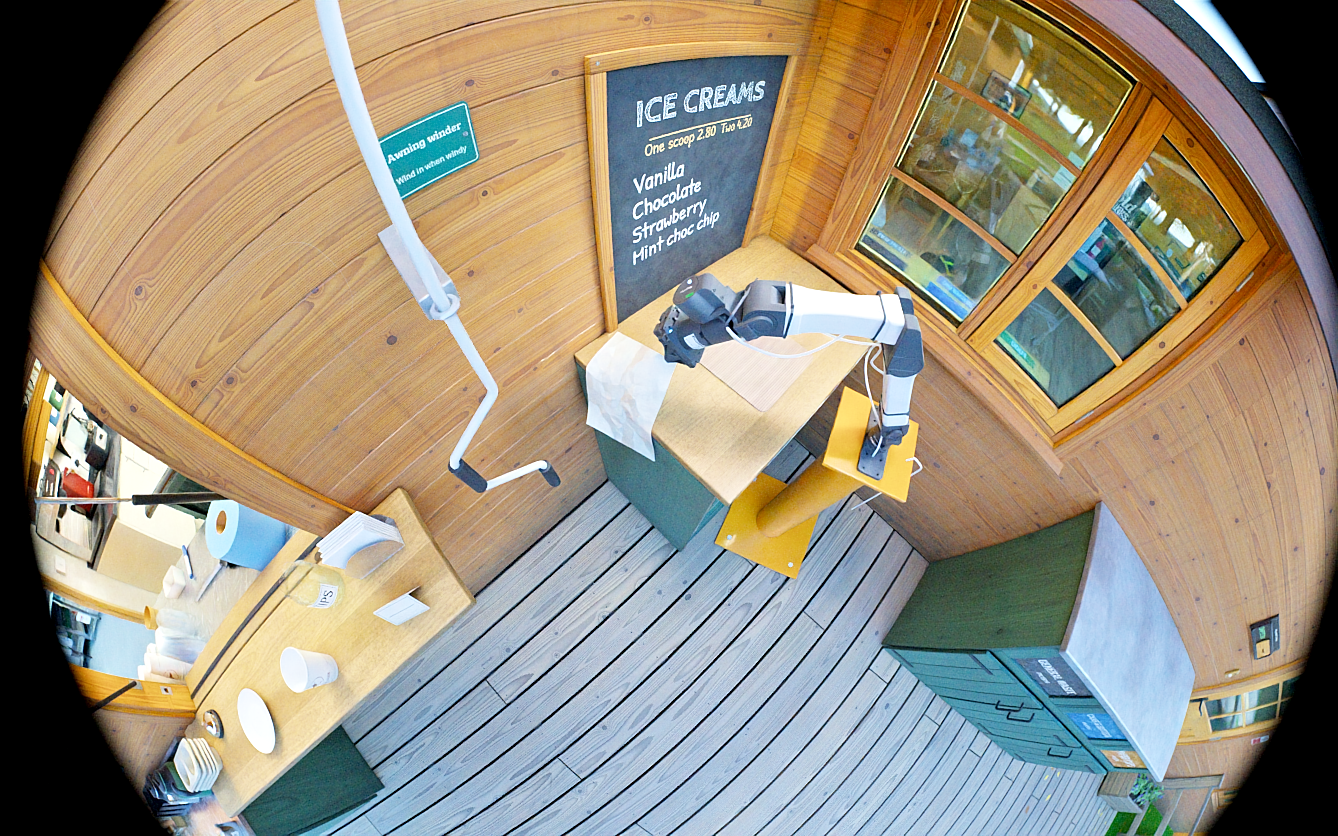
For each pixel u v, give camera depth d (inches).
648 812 42.27
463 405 28.05
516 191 19.09
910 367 22.24
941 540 59.66
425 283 11.43
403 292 17.71
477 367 16.27
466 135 13.99
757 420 33.70
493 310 24.32
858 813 42.09
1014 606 35.12
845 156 33.56
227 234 7.30
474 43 10.61
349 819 27.93
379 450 23.14
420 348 21.24
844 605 61.65
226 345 9.73
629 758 46.63
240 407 11.83
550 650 53.74
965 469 47.17
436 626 22.30
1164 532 22.49
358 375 18.28
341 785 26.90
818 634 58.65
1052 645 24.74
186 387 8.20
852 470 33.72
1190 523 18.61
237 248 8.11
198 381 8.81
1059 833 28.10
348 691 18.14
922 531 62.50
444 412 26.74
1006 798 39.06
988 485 45.12
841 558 66.13
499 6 9.76
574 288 29.30
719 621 58.77
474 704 47.31
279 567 20.99
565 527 63.51
